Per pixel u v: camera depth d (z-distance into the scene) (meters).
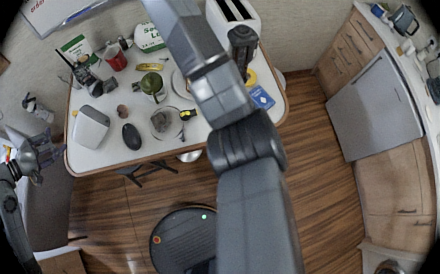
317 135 1.406
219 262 0.150
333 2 0.751
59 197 0.796
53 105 0.913
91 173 0.553
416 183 0.599
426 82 0.557
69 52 0.557
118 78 0.674
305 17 0.879
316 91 1.525
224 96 0.242
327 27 0.980
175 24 0.218
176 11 0.207
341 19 0.898
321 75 1.498
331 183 1.294
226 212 0.186
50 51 0.550
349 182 1.295
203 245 0.926
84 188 1.225
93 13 0.520
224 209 0.190
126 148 0.593
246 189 0.192
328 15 0.864
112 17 0.591
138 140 0.579
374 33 0.710
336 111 1.301
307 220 1.212
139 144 0.583
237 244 0.154
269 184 0.182
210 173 1.304
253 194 0.183
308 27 0.971
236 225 0.169
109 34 0.670
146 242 1.140
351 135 1.176
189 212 0.980
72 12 0.444
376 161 0.975
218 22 0.527
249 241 0.150
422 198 0.534
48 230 0.643
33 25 0.352
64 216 0.829
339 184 1.291
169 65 0.691
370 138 0.976
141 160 0.575
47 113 0.879
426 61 0.612
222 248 0.158
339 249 1.128
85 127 0.484
